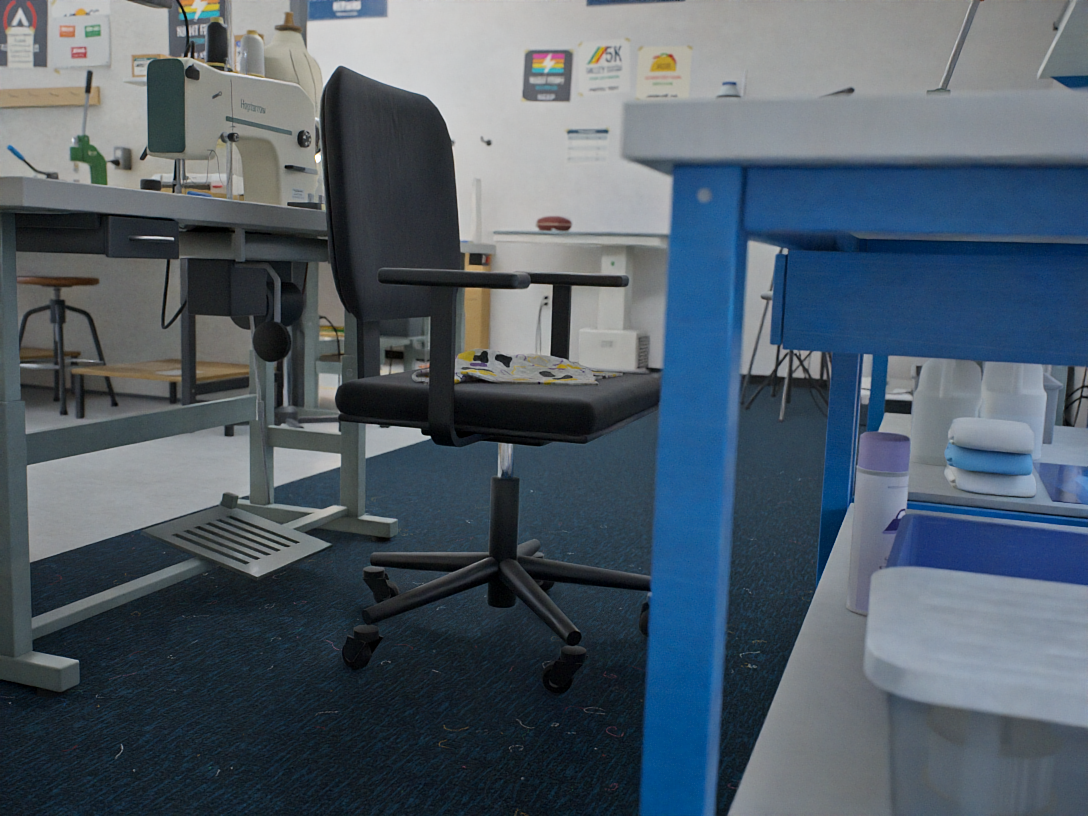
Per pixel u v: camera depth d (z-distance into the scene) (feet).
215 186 13.694
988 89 19.098
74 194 4.877
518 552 6.464
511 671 5.750
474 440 5.575
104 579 7.118
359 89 5.795
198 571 6.691
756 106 2.287
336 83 5.579
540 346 22.185
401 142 6.269
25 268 16.524
